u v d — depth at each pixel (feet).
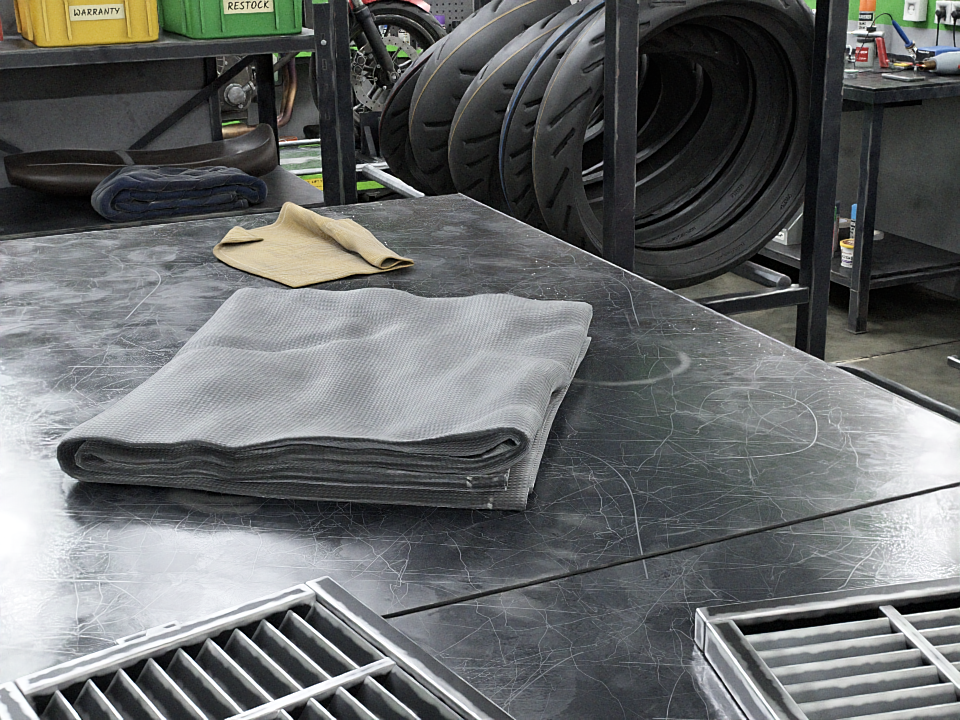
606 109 6.904
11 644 1.857
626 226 7.044
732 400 2.717
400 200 4.645
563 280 3.613
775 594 1.952
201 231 4.244
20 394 2.825
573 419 2.631
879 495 2.271
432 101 8.385
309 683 1.708
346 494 2.292
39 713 1.667
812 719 1.610
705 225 8.412
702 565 2.041
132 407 2.462
